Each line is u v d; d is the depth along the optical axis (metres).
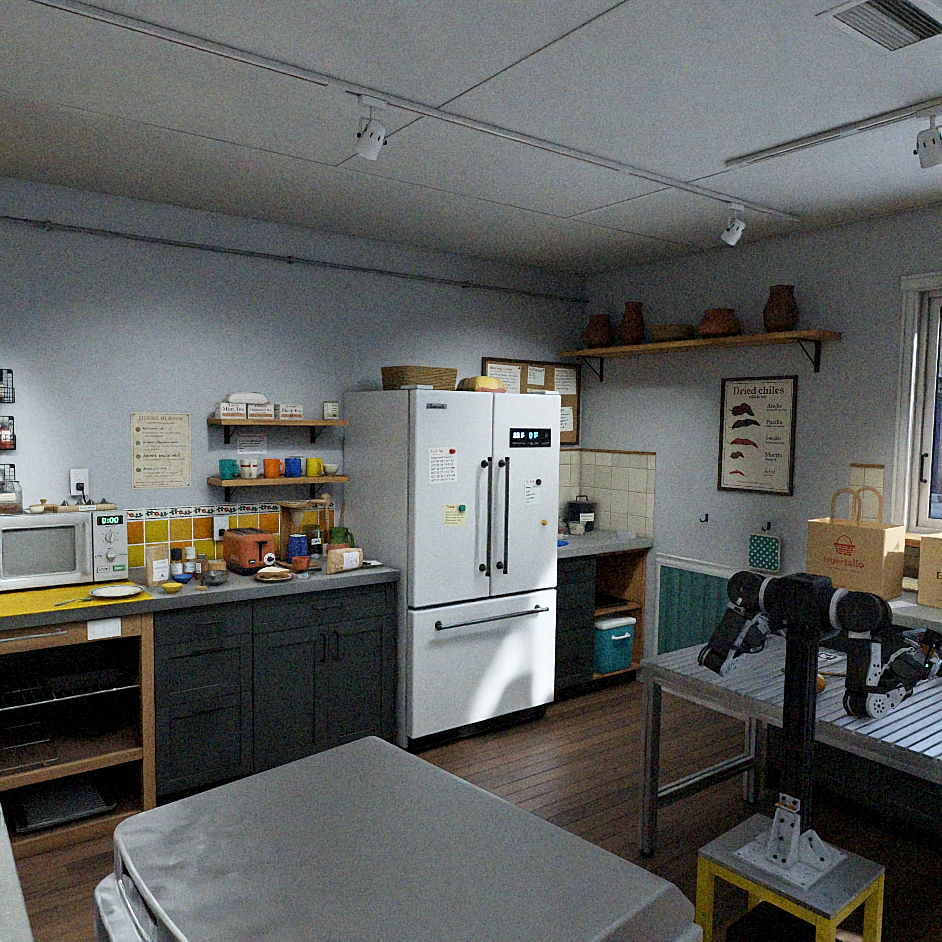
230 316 3.835
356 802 1.346
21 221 3.254
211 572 3.357
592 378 5.189
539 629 4.153
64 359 3.418
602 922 1.034
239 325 3.864
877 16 1.862
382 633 3.685
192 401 3.754
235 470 3.721
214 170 3.119
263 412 3.819
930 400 3.527
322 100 2.414
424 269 4.473
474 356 4.722
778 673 2.770
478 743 3.943
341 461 4.243
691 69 2.163
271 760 3.395
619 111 2.463
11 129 2.704
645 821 2.925
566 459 5.216
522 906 1.065
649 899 1.088
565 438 5.192
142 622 3.039
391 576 3.664
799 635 2.039
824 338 3.780
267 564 3.541
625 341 4.687
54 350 3.393
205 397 3.789
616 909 1.062
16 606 2.859
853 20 1.885
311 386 4.111
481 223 3.892
